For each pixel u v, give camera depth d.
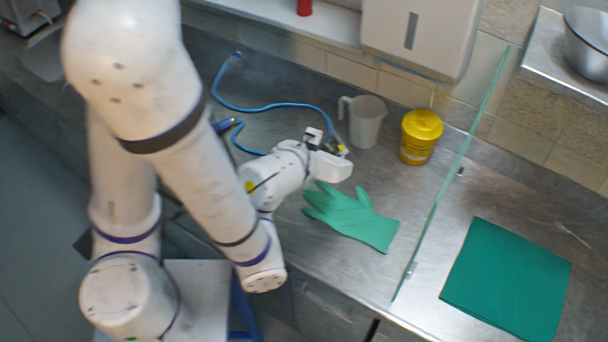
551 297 0.978
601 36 0.746
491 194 1.215
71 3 2.121
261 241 0.744
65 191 2.339
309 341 1.793
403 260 1.079
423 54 0.993
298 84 1.534
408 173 1.271
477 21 0.914
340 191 1.229
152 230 0.832
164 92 0.415
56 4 1.968
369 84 1.352
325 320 1.365
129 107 0.403
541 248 1.076
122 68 0.366
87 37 0.349
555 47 0.776
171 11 0.424
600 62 0.646
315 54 1.394
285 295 1.416
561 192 1.161
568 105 0.975
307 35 1.311
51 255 2.049
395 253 1.093
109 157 0.634
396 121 1.381
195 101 0.464
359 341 1.328
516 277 1.022
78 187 2.360
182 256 2.071
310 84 1.497
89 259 2.040
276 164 0.844
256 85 1.552
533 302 0.972
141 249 0.833
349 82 1.397
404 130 1.200
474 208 1.183
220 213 0.616
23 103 2.016
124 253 0.808
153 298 0.766
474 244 1.093
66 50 0.362
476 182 1.246
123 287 0.745
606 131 0.947
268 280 0.823
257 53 1.540
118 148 0.621
